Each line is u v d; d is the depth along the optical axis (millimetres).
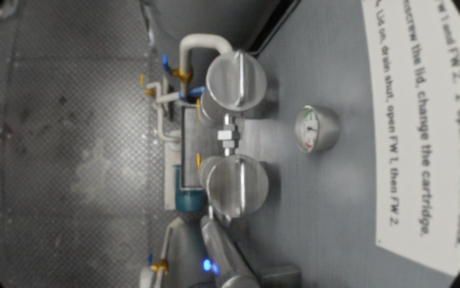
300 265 372
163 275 613
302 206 373
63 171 1275
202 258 741
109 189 1321
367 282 225
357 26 246
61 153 1279
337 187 286
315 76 337
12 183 1209
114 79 1362
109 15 1376
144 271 903
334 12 285
